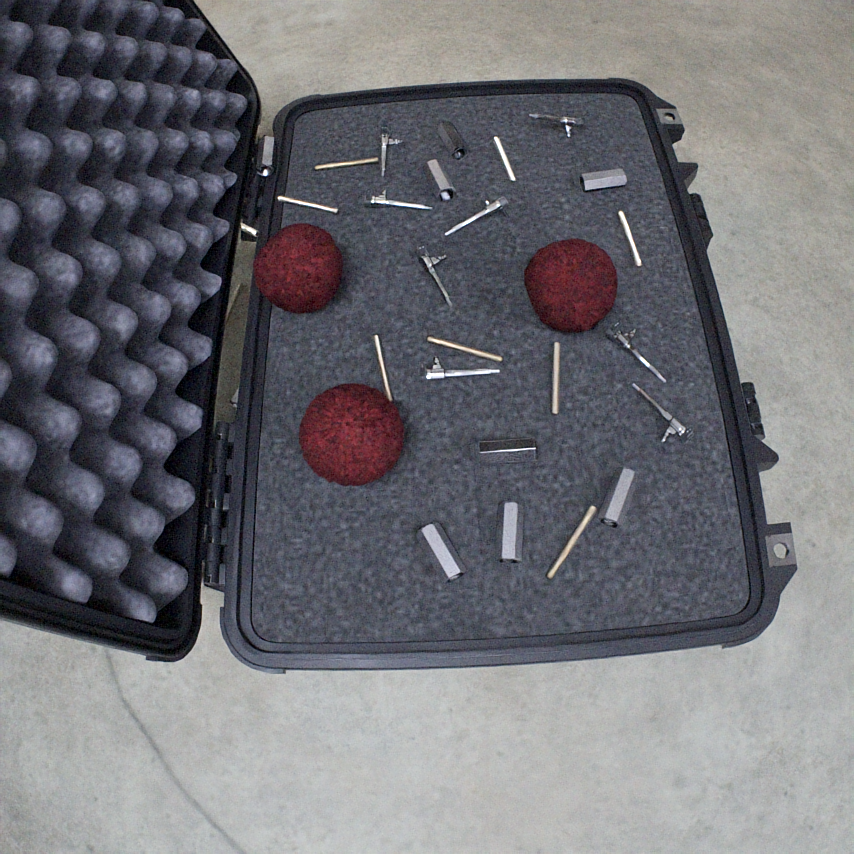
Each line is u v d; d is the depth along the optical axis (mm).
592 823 442
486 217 511
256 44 823
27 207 316
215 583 410
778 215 642
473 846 443
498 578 404
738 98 717
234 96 524
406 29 805
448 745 476
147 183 415
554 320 444
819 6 808
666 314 466
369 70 773
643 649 375
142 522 365
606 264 430
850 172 663
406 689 496
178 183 446
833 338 581
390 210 521
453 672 499
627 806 444
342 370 468
